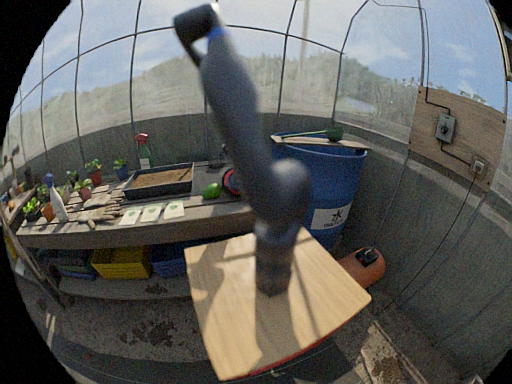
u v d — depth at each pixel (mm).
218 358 224
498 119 244
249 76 236
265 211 247
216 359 220
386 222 1090
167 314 723
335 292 404
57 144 474
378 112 1298
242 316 329
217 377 461
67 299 324
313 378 501
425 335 581
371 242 1123
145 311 680
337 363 573
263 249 311
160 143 974
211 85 220
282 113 1244
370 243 1131
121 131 794
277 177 234
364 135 1186
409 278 880
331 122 1343
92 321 387
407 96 998
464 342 283
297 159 802
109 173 857
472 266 456
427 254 770
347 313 344
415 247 860
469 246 500
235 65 219
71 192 501
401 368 431
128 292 604
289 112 1261
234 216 597
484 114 314
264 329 305
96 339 298
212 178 810
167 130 958
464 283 480
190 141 1066
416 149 730
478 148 391
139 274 689
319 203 861
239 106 223
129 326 534
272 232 316
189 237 556
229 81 216
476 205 476
